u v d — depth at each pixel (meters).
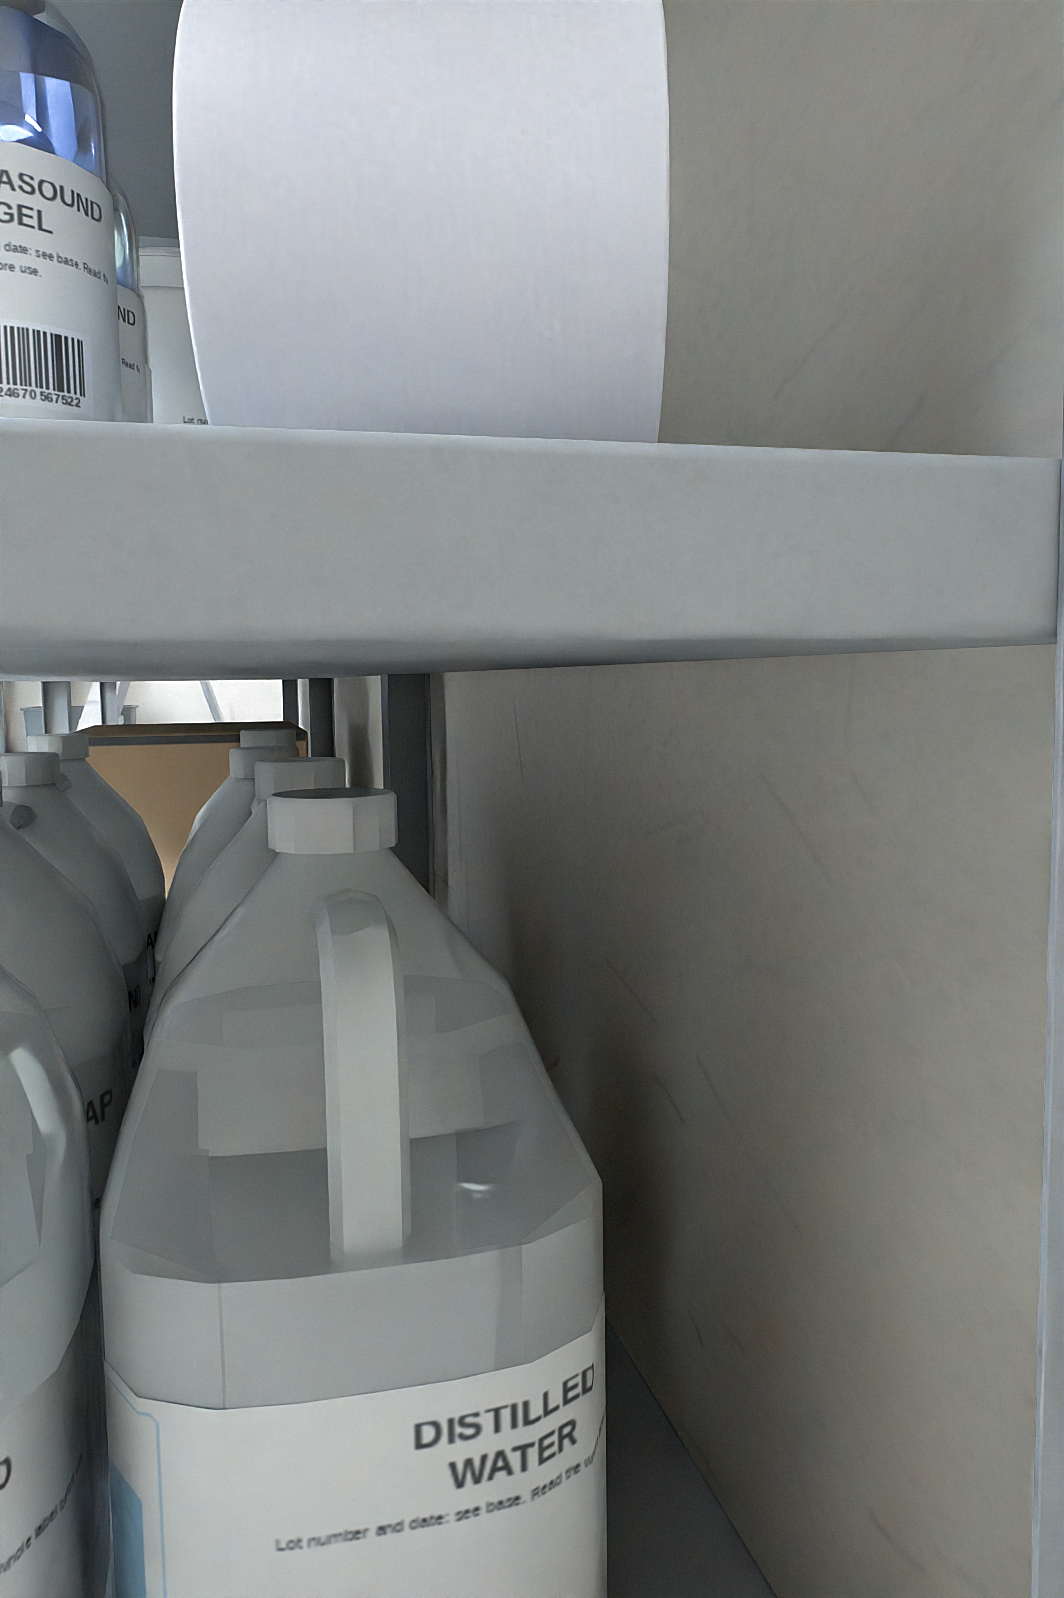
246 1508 0.314
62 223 0.279
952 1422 0.341
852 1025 0.387
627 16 0.228
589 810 0.658
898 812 0.356
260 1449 0.313
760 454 0.198
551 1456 0.338
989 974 0.316
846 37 0.369
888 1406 0.374
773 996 0.443
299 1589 0.318
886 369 0.354
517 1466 0.331
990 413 0.307
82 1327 0.362
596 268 0.228
